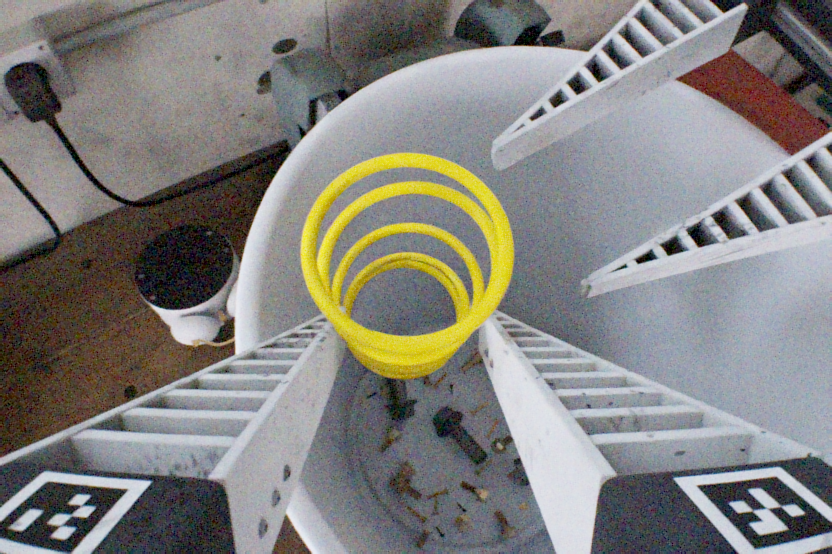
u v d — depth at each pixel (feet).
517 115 0.960
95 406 1.570
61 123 1.544
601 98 0.602
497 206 0.450
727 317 0.978
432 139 0.942
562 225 1.246
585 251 1.281
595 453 0.233
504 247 0.436
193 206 2.028
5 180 1.560
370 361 0.623
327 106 1.471
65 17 1.287
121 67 1.530
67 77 1.312
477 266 0.595
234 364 0.377
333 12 1.864
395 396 1.592
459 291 0.707
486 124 0.967
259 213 0.607
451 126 0.937
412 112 0.845
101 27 1.338
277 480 0.292
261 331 0.549
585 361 0.384
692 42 0.576
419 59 1.673
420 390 1.694
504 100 0.920
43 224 1.812
